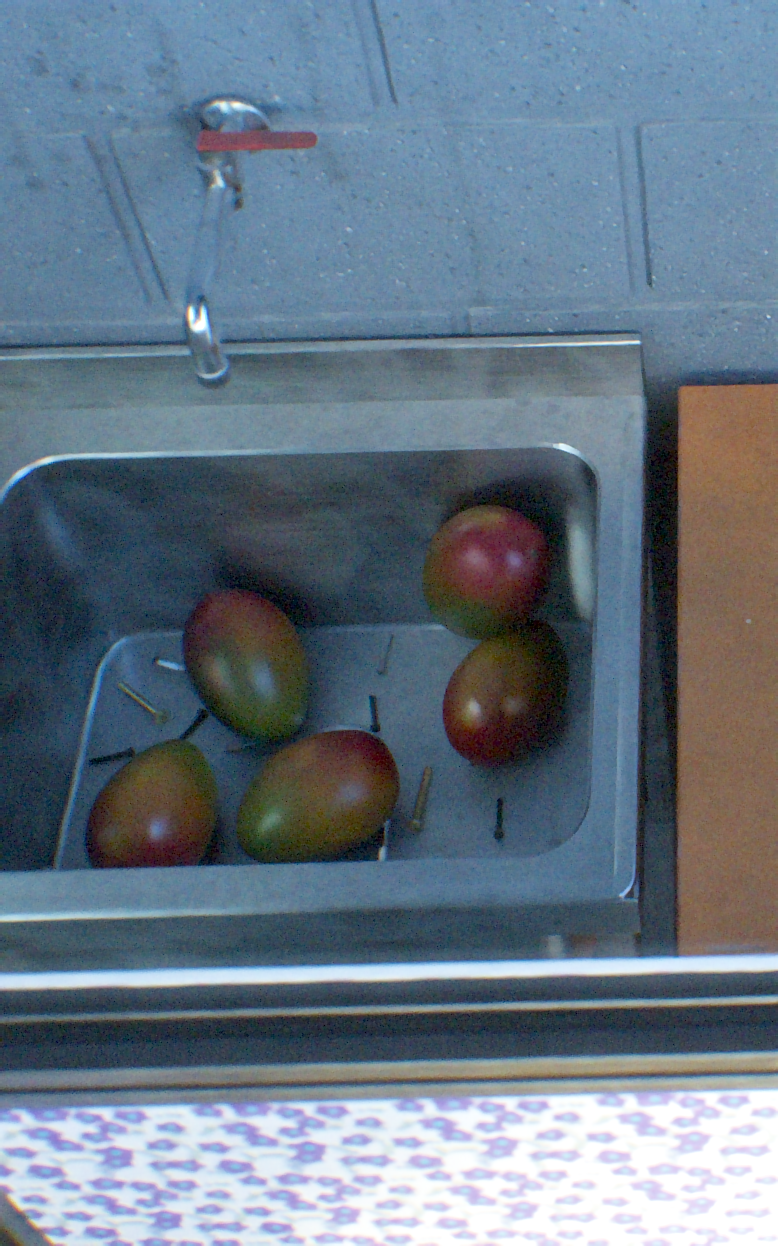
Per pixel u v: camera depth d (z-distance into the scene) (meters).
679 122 1.435
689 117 1.434
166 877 1.364
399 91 1.404
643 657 1.491
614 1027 0.796
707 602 1.469
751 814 1.355
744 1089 0.815
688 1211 1.059
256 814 1.580
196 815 1.578
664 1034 0.793
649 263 1.552
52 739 1.656
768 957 0.814
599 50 1.380
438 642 1.783
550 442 1.614
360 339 1.612
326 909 1.349
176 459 1.613
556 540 1.708
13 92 1.393
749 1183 1.025
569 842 1.380
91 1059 0.787
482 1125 0.947
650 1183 1.021
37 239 1.509
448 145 1.445
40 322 1.587
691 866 1.330
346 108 1.414
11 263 1.529
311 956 1.505
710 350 1.634
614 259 1.546
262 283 1.555
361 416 1.632
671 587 1.912
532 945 1.500
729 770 1.377
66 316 1.583
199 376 1.323
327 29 1.357
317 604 1.768
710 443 1.568
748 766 1.379
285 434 1.620
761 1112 0.943
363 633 1.790
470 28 1.361
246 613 1.679
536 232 1.519
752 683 1.423
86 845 1.558
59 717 1.674
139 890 1.358
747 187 1.488
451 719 1.632
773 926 1.302
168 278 1.547
